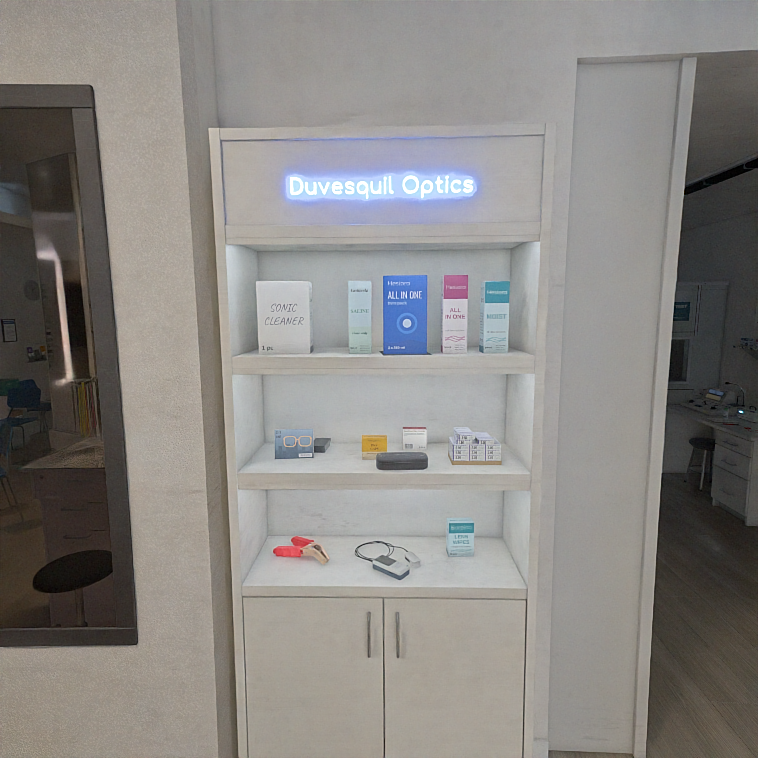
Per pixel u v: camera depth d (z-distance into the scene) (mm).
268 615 1558
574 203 1751
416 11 1639
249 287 1637
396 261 1728
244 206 1400
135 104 1416
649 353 1816
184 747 1696
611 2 1621
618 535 1914
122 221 1462
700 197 4104
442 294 1508
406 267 1730
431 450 1716
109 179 1446
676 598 3084
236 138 1366
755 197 4155
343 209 1394
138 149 1433
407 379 1785
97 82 1411
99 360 1505
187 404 1533
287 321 1505
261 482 1501
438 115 1680
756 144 2776
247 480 1501
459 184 1376
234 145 1378
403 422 1807
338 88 1677
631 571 1933
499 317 1486
